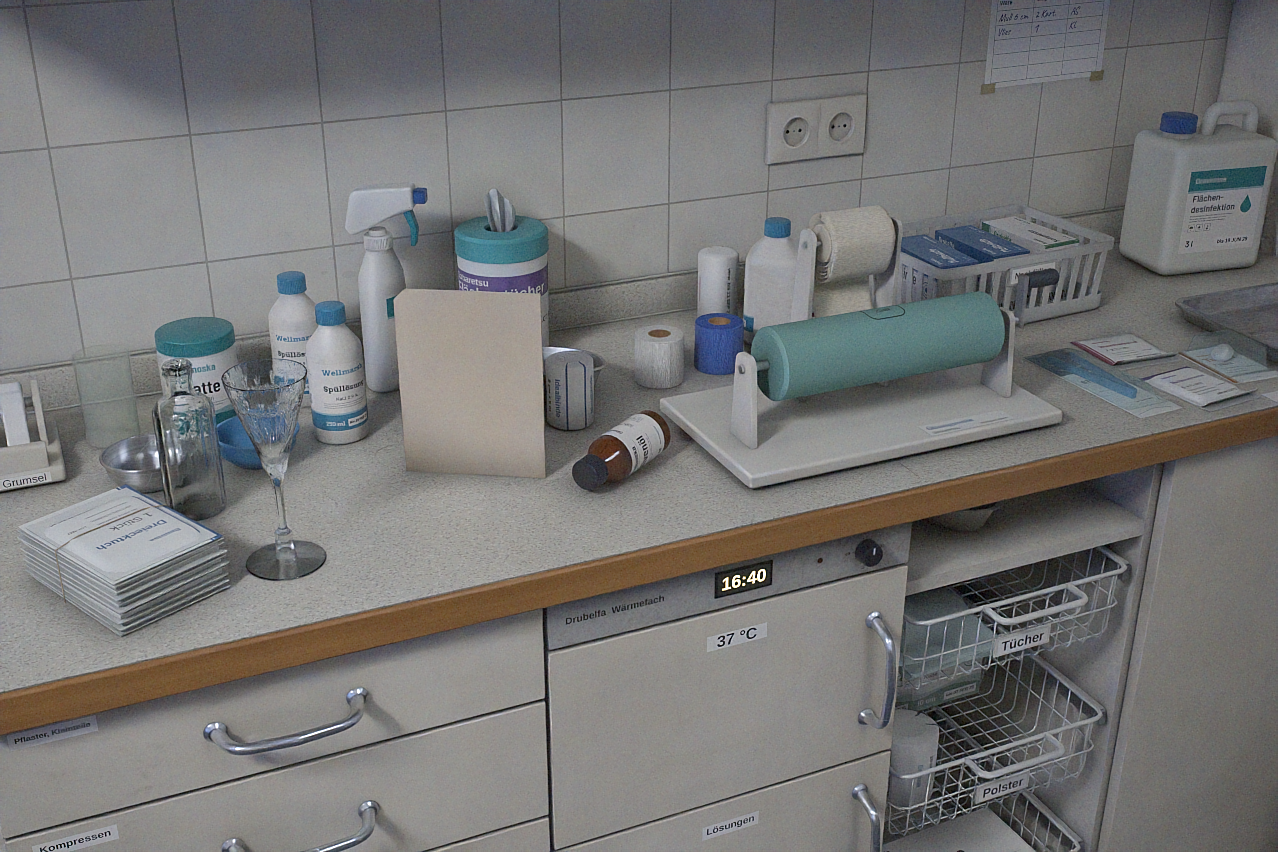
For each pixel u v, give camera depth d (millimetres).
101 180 1594
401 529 1401
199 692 1247
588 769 1467
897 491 1476
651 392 1707
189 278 1677
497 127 1762
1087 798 1902
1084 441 1583
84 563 1235
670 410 1614
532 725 1414
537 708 1409
